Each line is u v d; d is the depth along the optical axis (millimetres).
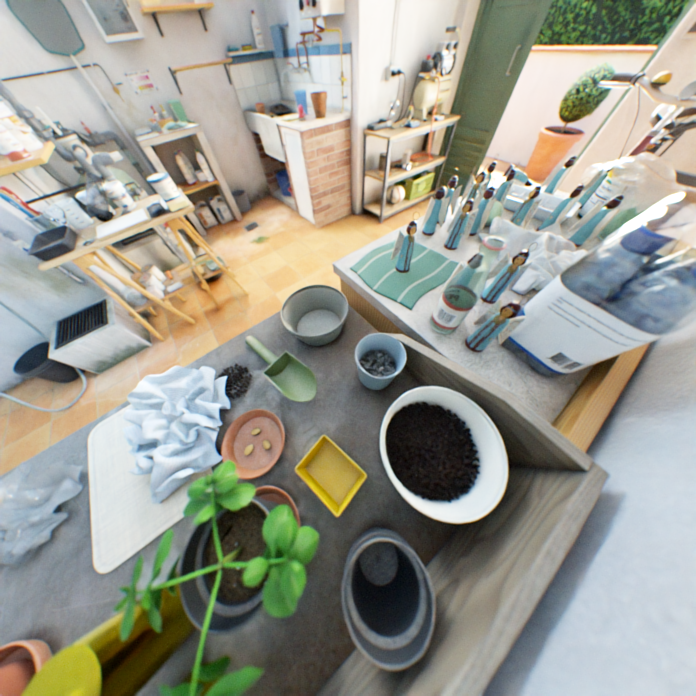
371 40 1358
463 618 164
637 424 231
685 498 149
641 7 1976
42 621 240
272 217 2492
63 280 1254
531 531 184
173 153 2022
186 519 290
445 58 1549
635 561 143
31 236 1059
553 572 157
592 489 183
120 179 1651
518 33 1464
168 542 178
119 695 147
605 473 188
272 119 1764
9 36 1214
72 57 1360
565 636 138
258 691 205
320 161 1802
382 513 282
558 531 169
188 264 1560
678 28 967
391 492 294
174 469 295
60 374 1347
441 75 1572
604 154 1365
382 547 247
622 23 2117
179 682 211
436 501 248
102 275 1380
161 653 183
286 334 457
